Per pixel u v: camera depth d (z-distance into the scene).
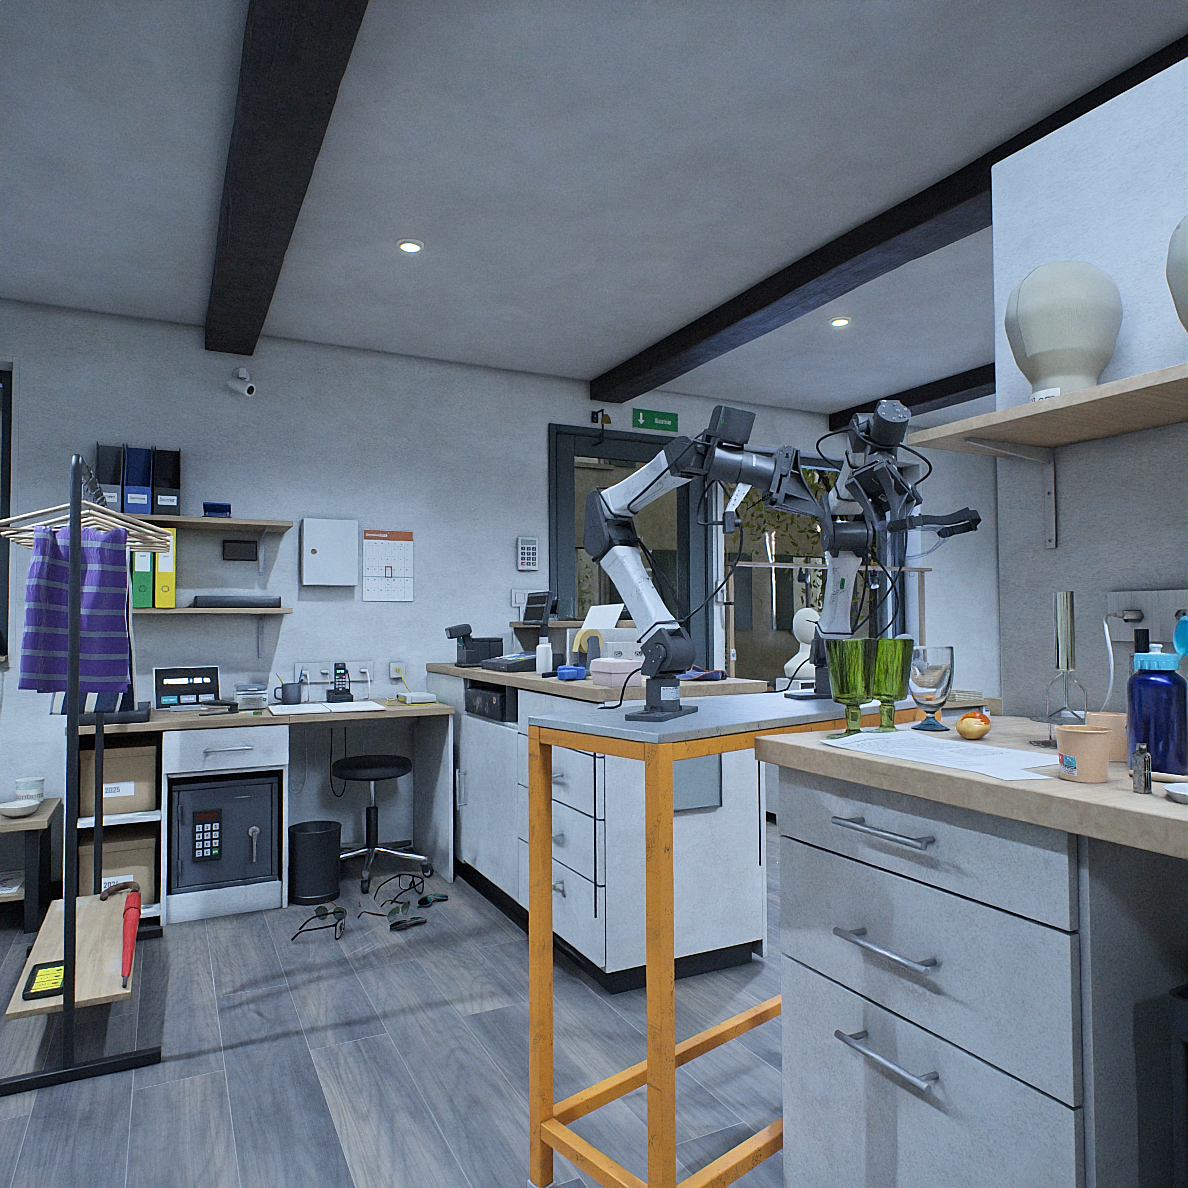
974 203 2.413
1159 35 1.872
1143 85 1.483
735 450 1.414
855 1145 1.266
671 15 1.802
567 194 2.554
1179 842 0.819
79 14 1.790
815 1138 1.343
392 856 3.619
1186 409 1.332
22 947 2.839
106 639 2.248
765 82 2.028
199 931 2.979
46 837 3.286
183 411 3.636
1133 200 1.496
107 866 3.046
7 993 2.486
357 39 1.871
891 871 1.221
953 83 2.035
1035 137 2.203
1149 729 1.039
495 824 3.178
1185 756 1.029
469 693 3.464
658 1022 1.270
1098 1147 0.964
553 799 2.727
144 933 2.903
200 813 3.114
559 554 4.430
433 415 4.140
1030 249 1.675
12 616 3.336
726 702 1.767
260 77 1.851
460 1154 1.722
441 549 4.138
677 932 2.527
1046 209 1.645
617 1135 1.783
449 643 4.142
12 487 3.348
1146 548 1.471
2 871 3.241
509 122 2.185
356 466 3.963
